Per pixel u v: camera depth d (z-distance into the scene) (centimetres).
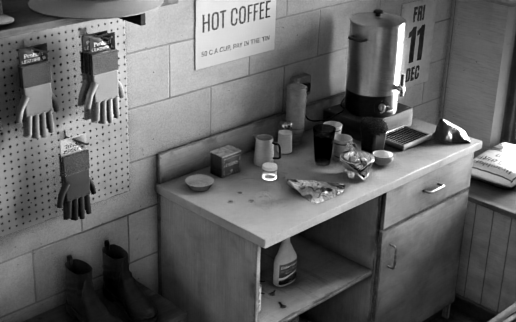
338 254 383.6
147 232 351.6
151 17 321.3
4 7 268.9
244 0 350.7
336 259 379.7
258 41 363.0
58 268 325.5
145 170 341.1
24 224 306.2
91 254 334.6
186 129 349.8
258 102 374.3
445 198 392.6
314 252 384.5
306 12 378.6
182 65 338.5
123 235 343.1
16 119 284.4
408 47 437.7
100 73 296.8
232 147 357.2
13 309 316.7
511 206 406.3
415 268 392.3
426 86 459.8
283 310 343.6
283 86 382.3
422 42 444.9
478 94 456.3
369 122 373.0
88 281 317.4
